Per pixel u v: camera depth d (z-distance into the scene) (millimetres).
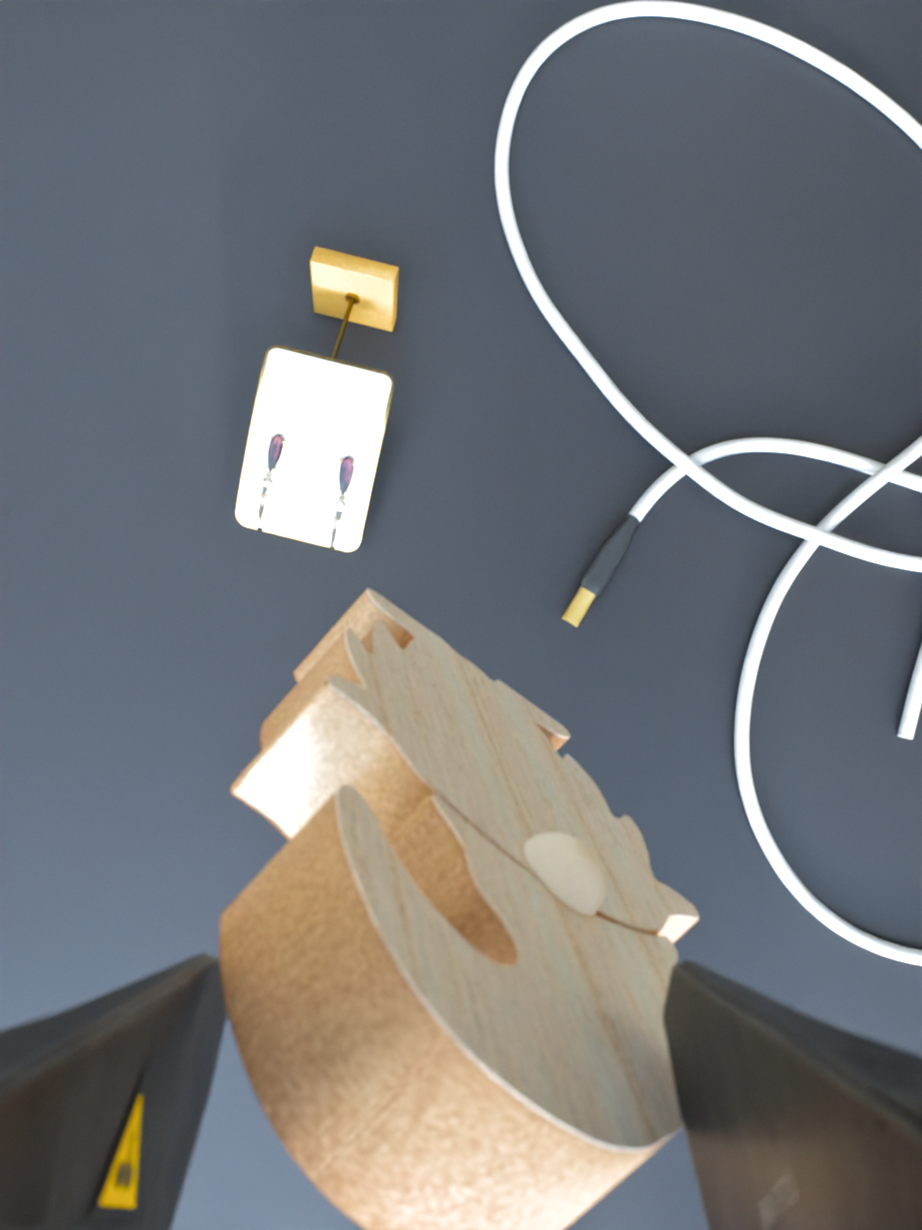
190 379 403
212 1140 376
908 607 404
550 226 414
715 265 415
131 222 408
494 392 407
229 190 411
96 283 406
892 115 419
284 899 127
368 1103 111
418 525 400
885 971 390
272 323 406
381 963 113
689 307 412
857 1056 87
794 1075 91
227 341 405
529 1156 111
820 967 389
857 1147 79
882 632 402
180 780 388
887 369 413
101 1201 94
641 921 177
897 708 400
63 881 383
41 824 385
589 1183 116
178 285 407
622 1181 379
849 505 398
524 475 404
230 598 395
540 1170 112
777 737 397
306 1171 113
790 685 399
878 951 385
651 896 191
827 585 403
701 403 409
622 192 416
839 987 389
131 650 392
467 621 397
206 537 397
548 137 418
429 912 125
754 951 389
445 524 401
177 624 394
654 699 397
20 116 411
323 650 217
